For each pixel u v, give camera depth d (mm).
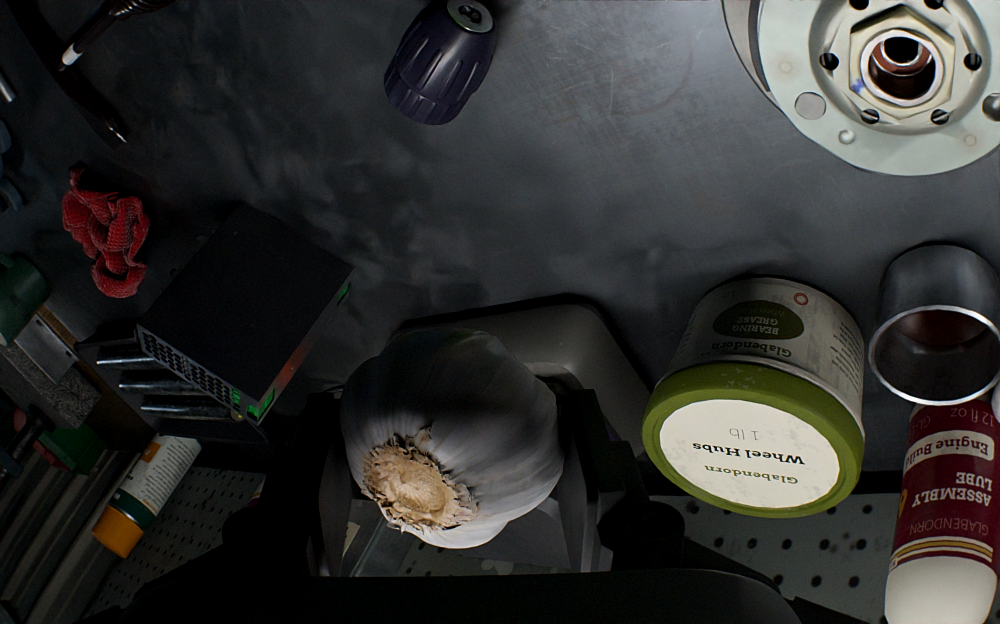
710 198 372
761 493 390
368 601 97
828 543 443
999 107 208
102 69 503
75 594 1097
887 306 326
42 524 1372
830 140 248
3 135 627
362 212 496
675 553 126
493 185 429
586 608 96
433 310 542
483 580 101
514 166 412
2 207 711
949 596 299
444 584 100
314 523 140
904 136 233
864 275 363
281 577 100
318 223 525
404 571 648
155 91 495
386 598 98
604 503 140
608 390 457
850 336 371
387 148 443
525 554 440
